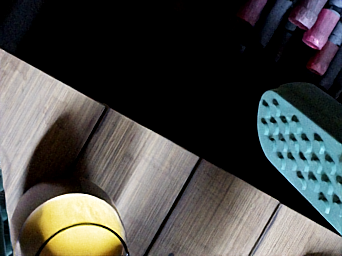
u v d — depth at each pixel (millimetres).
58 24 1280
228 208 526
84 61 1318
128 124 476
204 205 517
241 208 531
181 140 1243
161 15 1354
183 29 1379
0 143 445
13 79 437
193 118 1440
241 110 1480
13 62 435
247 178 950
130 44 1344
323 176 106
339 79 1015
